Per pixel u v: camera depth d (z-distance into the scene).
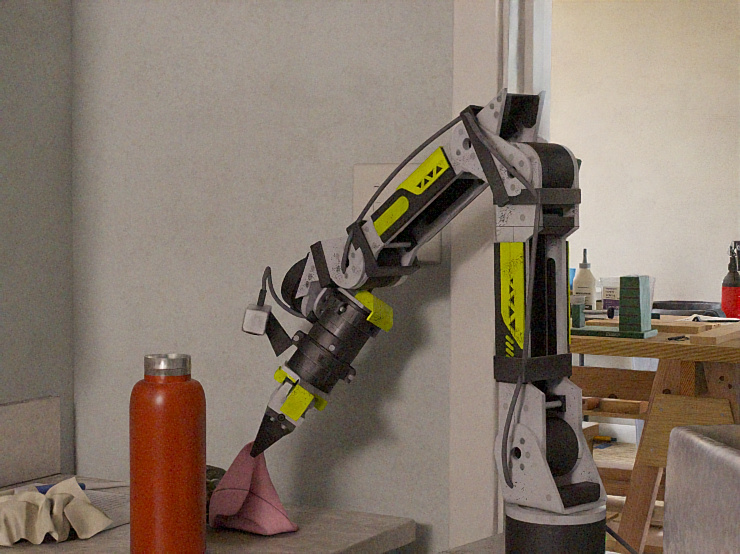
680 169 7.141
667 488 3.230
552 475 1.439
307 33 1.803
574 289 4.425
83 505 1.606
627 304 3.745
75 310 2.000
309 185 1.812
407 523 1.689
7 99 1.882
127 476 1.971
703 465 2.995
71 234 1.994
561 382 1.459
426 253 1.733
